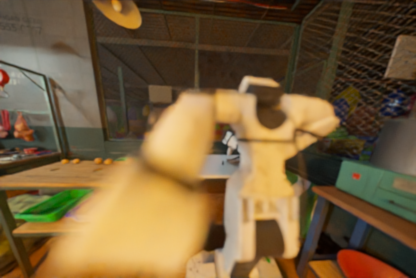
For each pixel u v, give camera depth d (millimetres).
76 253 58
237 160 1001
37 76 1254
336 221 902
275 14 1906
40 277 738
